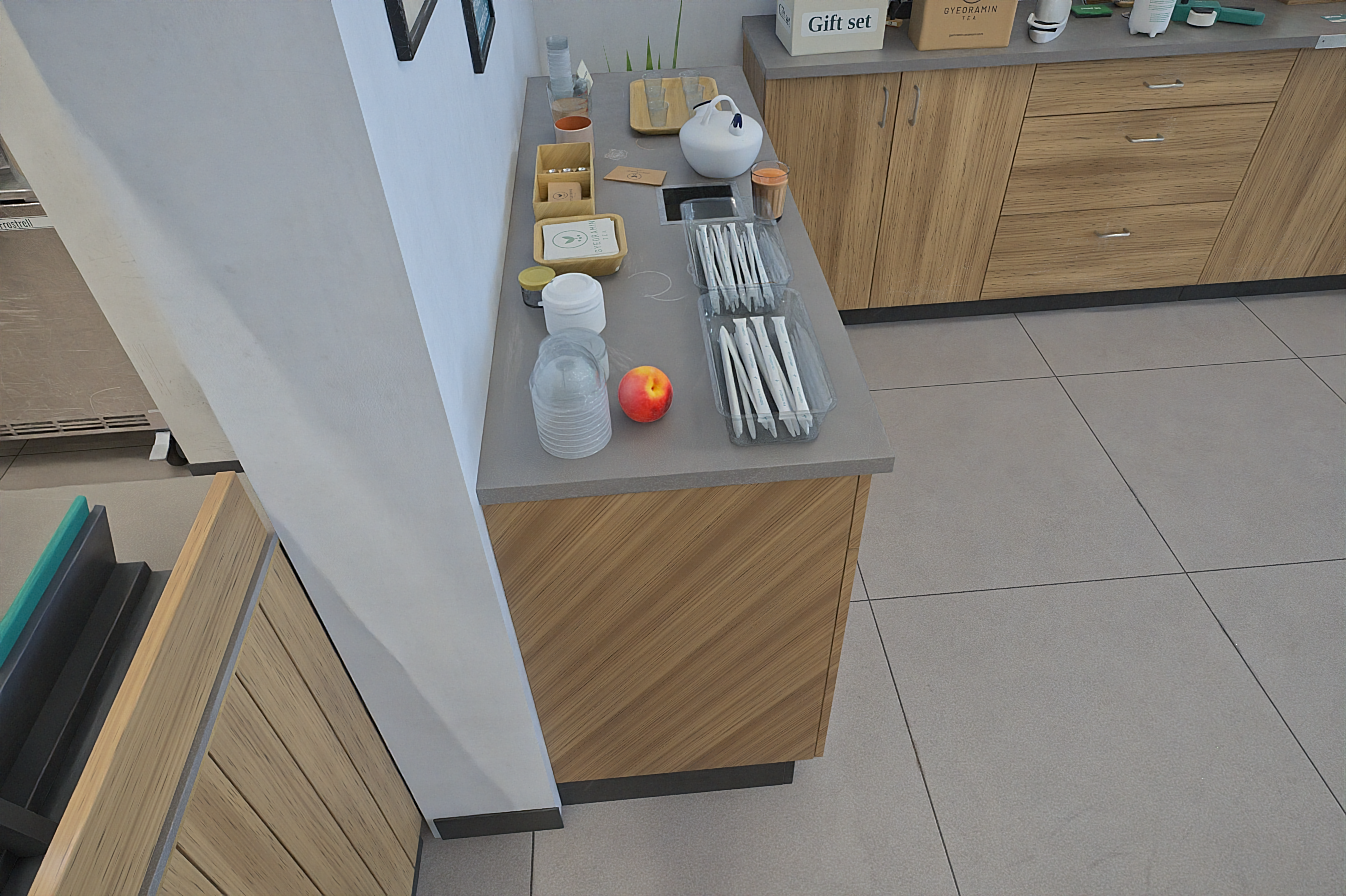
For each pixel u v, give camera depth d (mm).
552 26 2582
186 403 2271
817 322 1372
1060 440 2505
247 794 965
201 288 849
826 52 2343
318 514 1074
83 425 2384
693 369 1291
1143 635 2007
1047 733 1833
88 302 2118
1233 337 2848
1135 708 1870
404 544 1124
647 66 2538
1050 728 1842
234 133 751
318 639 1202
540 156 1771
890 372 2762
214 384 928
